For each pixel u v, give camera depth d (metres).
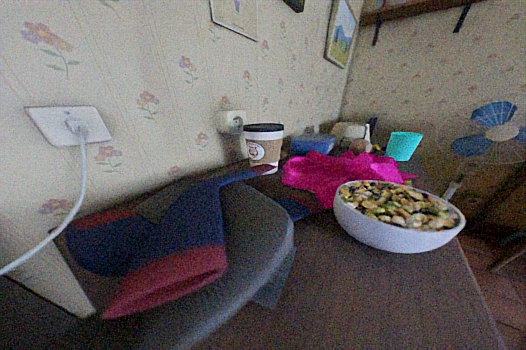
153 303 0.099
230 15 0.355
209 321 0.090
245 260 0.121
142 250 0.133
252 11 0.395
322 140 0.567
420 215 0.171
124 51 0.249
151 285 0.096
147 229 0.188
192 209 0.197
